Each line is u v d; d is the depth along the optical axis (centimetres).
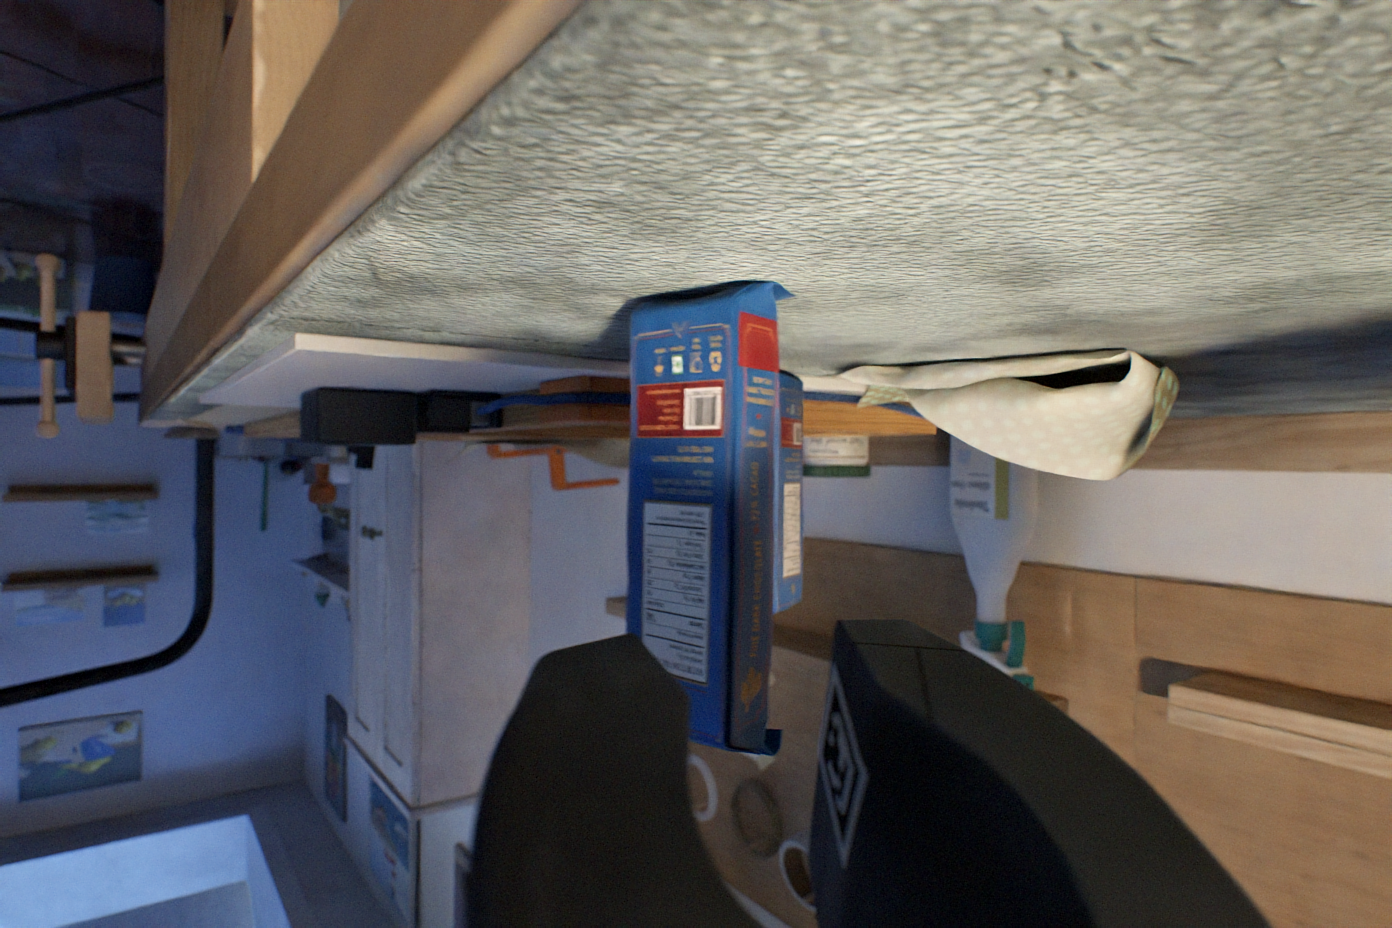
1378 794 67.7
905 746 11.5
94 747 391.4
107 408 96.3
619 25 8.2
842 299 21.9
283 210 21.5
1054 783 9.6
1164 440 79.0
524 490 206.6
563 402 37.8
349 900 323.4
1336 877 70.0
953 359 34.6
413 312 24.3
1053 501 93.1
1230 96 9.6
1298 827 72.3
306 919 307.4
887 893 12.5
